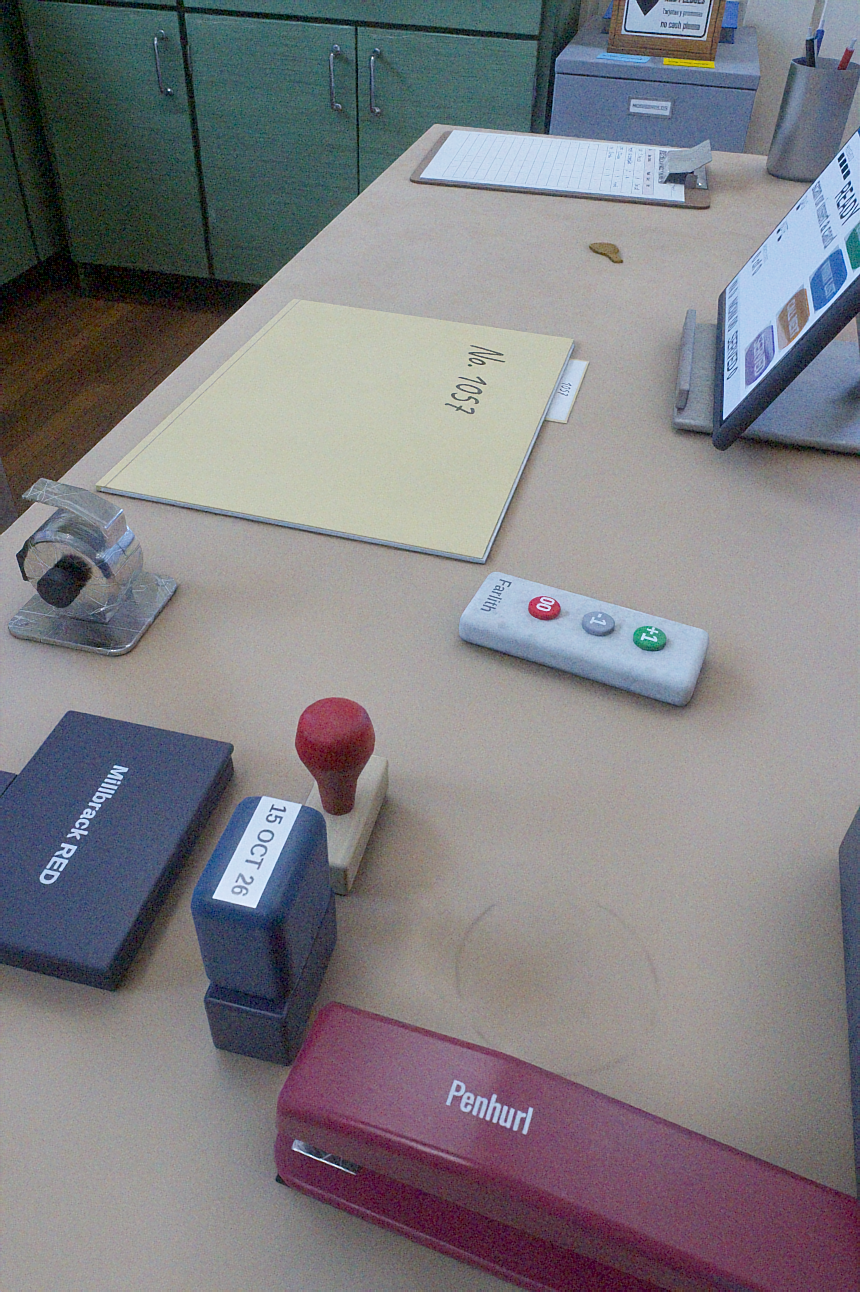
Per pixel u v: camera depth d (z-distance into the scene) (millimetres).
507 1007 311
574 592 481
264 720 405
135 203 2444
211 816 366
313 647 442
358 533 507
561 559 502
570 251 869
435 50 2067
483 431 597
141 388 2271
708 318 760
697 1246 219
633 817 373
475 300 772
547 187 1004
